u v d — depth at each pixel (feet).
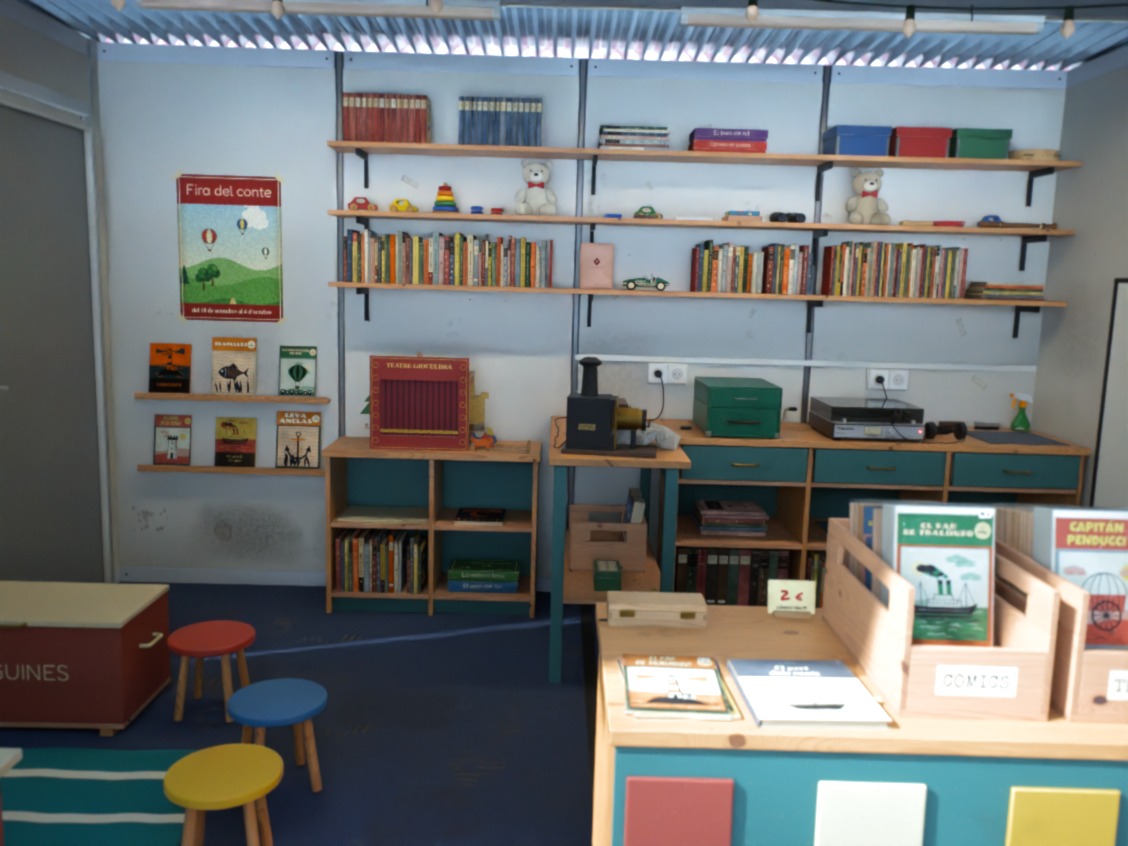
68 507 13.084
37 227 12.136
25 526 12.041
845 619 6.115
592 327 14.166
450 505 14.437
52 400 12.597
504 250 13.323
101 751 9.482
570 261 14.024
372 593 13.561
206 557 14.662
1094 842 5.011
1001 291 13.389
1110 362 12.334
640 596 6.507
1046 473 12.708
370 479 14.375
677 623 6.388
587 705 10.842
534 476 13.288
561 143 13.778
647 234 13.970
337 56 13.594
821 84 13.671
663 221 13.171
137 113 13.701
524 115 13.071
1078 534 5.585
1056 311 13.759
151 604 10.389
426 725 10.265
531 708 10.737
